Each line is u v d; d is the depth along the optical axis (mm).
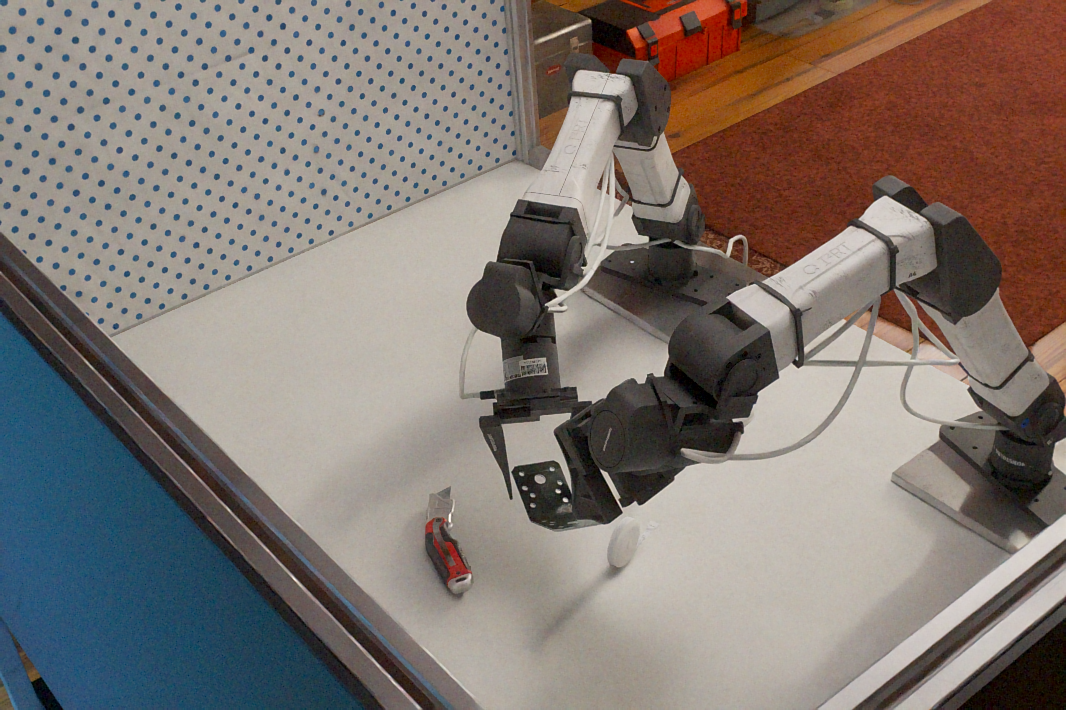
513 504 1561
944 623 540
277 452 1664
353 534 1539
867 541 1477
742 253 3280
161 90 1779
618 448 1140
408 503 1574
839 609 1402
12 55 1637
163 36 1748
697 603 1421
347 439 1675
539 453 1630
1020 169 3514
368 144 2027
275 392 1762
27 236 1748
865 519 1504
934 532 1481
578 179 1422
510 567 1481
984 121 3735
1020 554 567
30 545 1060
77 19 1668
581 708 1321
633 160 1634
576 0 4128
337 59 1929
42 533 986
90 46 1693
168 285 1913
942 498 1503
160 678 850
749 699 1317
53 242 1775
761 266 3229
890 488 1542
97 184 1779
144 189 1825
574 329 1831
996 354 1345
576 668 1362
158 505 655
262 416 1723
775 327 1144
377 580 1478
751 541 1489
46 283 789
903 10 4384
